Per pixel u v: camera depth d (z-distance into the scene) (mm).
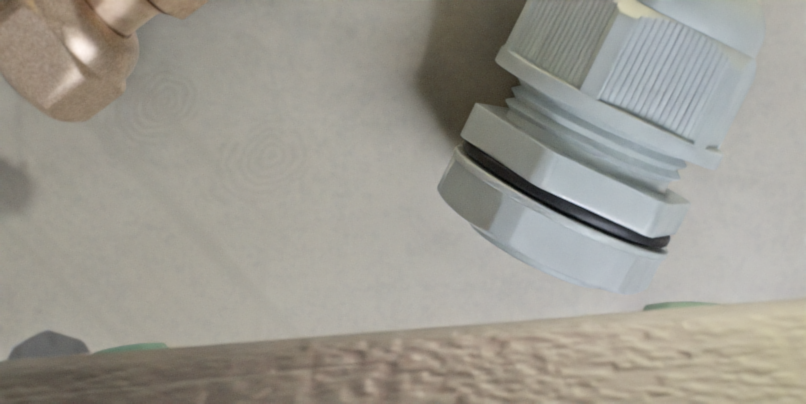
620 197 220
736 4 217
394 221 258
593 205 220
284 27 247
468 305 264
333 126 253
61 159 254
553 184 218
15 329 264
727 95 219
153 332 265
